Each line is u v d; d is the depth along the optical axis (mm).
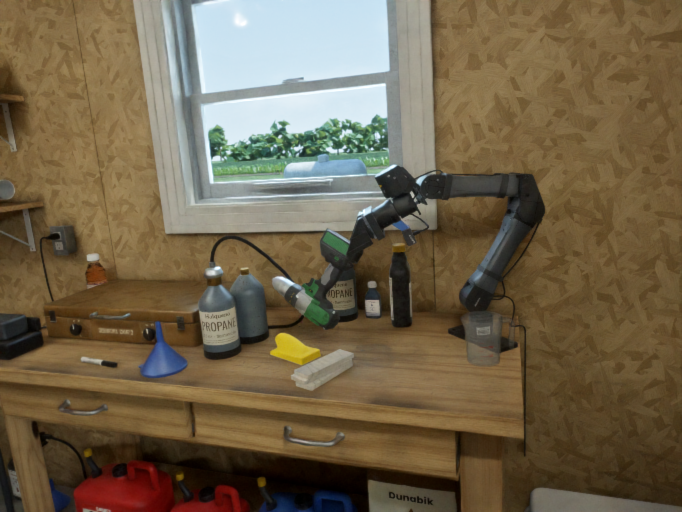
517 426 945
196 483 1902
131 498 1591
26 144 1950
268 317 1637
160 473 1708
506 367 1160
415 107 1451
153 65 1690
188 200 1784
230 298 1324
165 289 1658
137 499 1587
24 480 1589
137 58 1718
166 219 1797
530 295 1473
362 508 1708
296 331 1491
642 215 1339
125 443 1983
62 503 2152
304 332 1478
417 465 1074
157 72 1690
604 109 1315
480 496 1106
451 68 1411
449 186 1218
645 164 1312
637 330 1402
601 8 1271
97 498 1613
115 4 1701
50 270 2048
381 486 1361
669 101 1267
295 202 1646
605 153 1336
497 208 1451
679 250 1329
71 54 1799
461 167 1459
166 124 1722
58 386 1310
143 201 1834
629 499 1506
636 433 1460
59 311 1551
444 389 1077
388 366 1209
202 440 1248
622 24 1264
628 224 1354
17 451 1570
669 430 1430
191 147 1781
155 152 1753
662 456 1451
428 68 1413
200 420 1237
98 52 1762
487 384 1086
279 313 1671
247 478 1910
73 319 1539
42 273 2066
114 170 1845
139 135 1780
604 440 1493
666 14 1232
